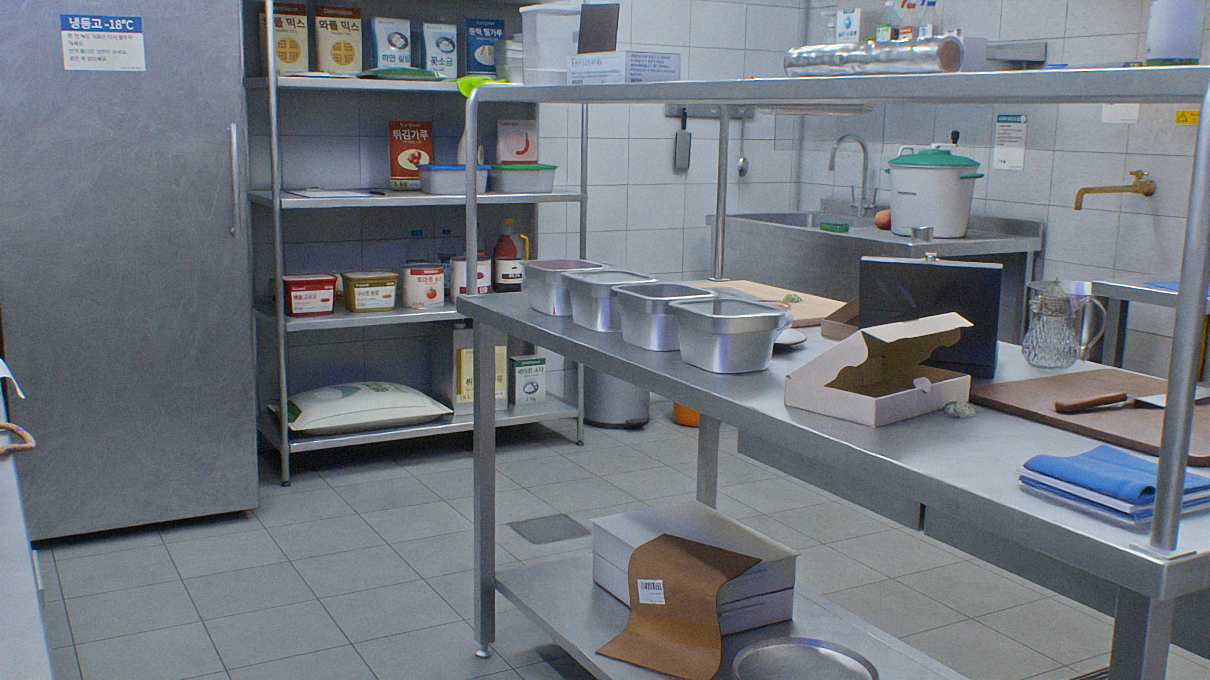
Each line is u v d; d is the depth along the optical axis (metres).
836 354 1.602
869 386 1.805
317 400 4.177
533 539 3.545
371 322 4.045
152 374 3.424
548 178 4.807
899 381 1.808
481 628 2.745
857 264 4.175
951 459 1.426
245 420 3.585
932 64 1.408
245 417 3.584
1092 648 2.877
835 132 5.207
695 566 2.419
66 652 2.754
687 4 4.988
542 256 4.857
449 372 4.389
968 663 2.784
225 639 2.837
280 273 3.861
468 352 4.370
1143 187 3.829
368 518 3.700
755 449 2.052
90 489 3.395
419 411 4.233
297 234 4.332
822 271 4.348
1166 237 3.819
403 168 4.314
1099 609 1.441
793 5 5.263
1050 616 3.059
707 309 2.002
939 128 4.657
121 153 3.275
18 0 3.084
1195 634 1.328
